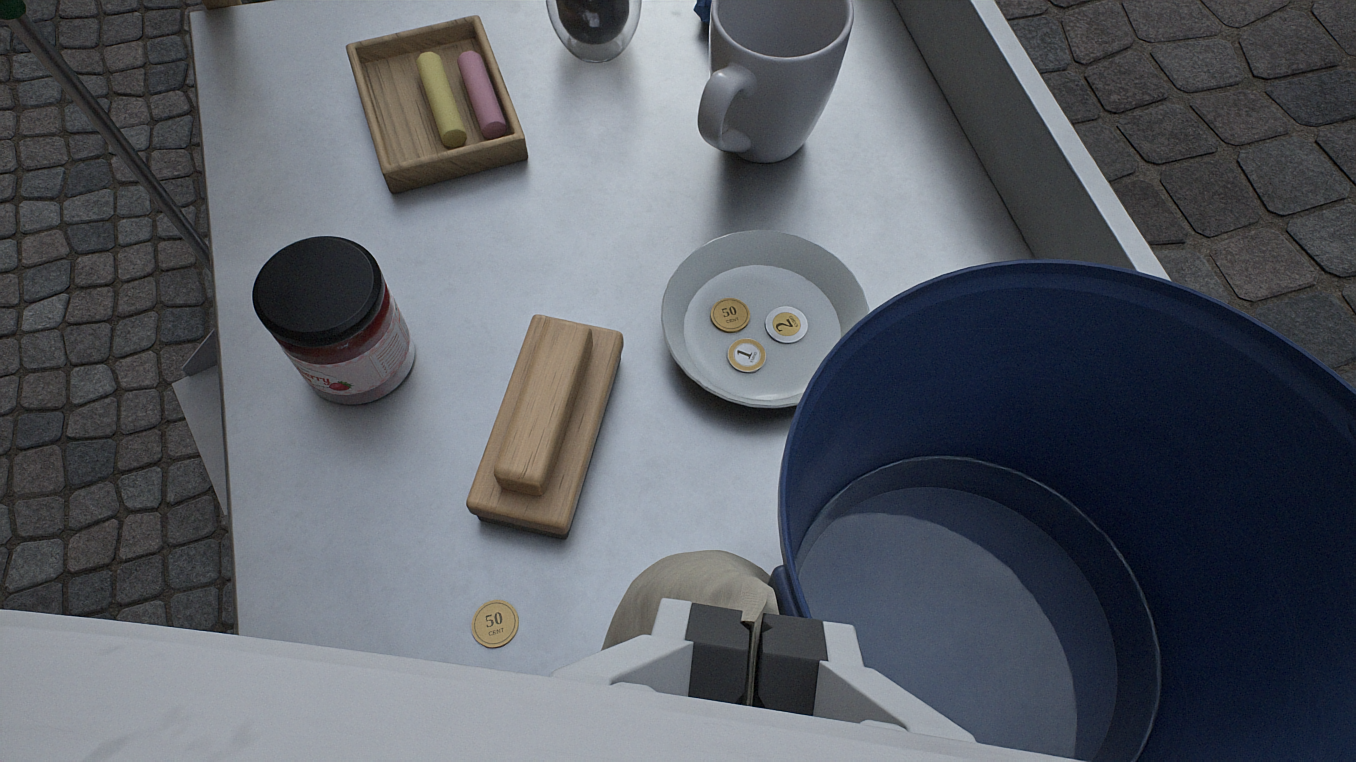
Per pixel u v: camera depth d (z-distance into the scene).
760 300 0.564
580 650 0.471
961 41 0.608
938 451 0.465
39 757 0.081
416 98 0.636
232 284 0.573
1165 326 0.359
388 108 0.632
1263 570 0.371
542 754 0.086
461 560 0.492
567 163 0.619
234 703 0.090
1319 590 0.347
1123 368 0.384
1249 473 0.369
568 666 0.119
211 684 0.093
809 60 0.524
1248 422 0.360
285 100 0.642
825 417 0.366
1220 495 0.384
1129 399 0.394
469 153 0.597
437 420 0.530
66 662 0.096
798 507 0.392
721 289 0.568
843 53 0.545
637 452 0.521
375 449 0.522
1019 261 0.351
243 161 0.617
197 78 0.651
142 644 0.100
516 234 0.592
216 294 0.570
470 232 0.592
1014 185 0.586
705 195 0.607
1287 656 0.355
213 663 0.097
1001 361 0.401
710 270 0.566
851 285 0.548
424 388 0.540
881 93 0.648
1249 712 0.361
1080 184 0.523
